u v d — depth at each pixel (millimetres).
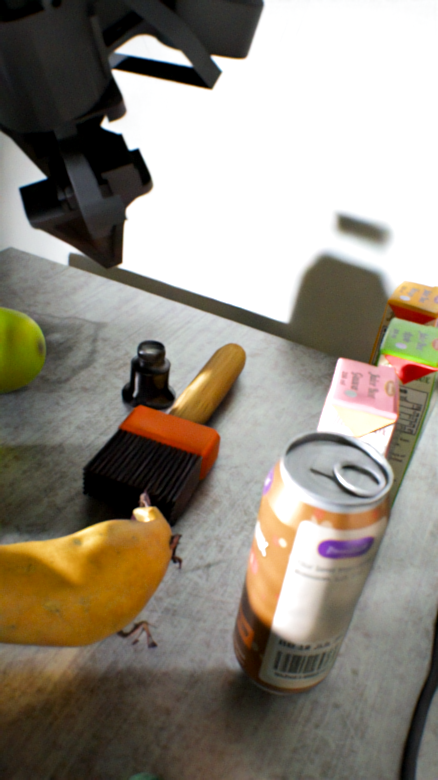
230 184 621
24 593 270
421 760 298
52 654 322
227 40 287
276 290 654
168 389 506
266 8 529
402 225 565
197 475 425
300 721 308
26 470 428
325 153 566
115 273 737
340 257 606
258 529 275
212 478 443
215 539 398
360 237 588
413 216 557
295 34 529
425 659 344
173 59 586
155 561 302
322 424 336
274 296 658
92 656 324
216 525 408
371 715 314
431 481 466
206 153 617
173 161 636
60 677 312
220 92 582
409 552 407
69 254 754
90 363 542
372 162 551
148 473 404
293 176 589
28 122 286
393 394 335
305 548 251
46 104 278
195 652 332
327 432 275
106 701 305
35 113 281
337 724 308
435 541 417
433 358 372
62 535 386
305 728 305
